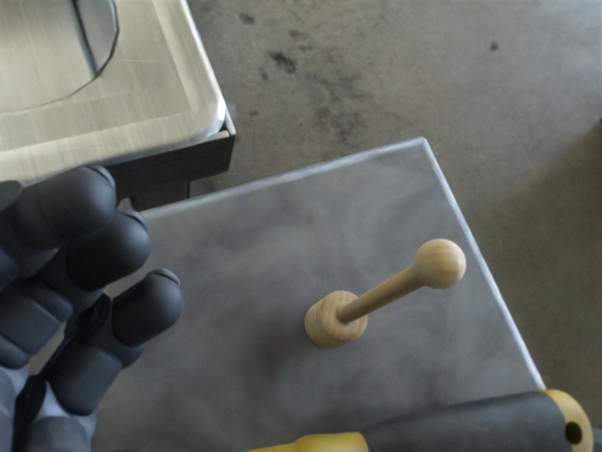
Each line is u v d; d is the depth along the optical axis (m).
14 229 0.102
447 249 0.118
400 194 0.248
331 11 1.409
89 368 0.124
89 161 0.231
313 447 0.177
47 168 0.226
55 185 0.101
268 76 1.298
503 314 0.239
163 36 0.261
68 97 0.240
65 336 0.130
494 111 1.415
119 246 0.117
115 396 0.194
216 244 0.221
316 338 0.209
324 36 1.376
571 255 1.315
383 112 1.336
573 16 1.604
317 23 1.385
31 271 0.107
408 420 0.191
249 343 0.210
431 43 1.447
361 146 1.289
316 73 1.332
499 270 1.257
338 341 0.194
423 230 0.244
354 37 1.396
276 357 0.211
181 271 0.214
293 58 1.332
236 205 0.228
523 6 1.572
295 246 0.228
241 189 0.231
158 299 0.127
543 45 1.536
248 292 0.217
